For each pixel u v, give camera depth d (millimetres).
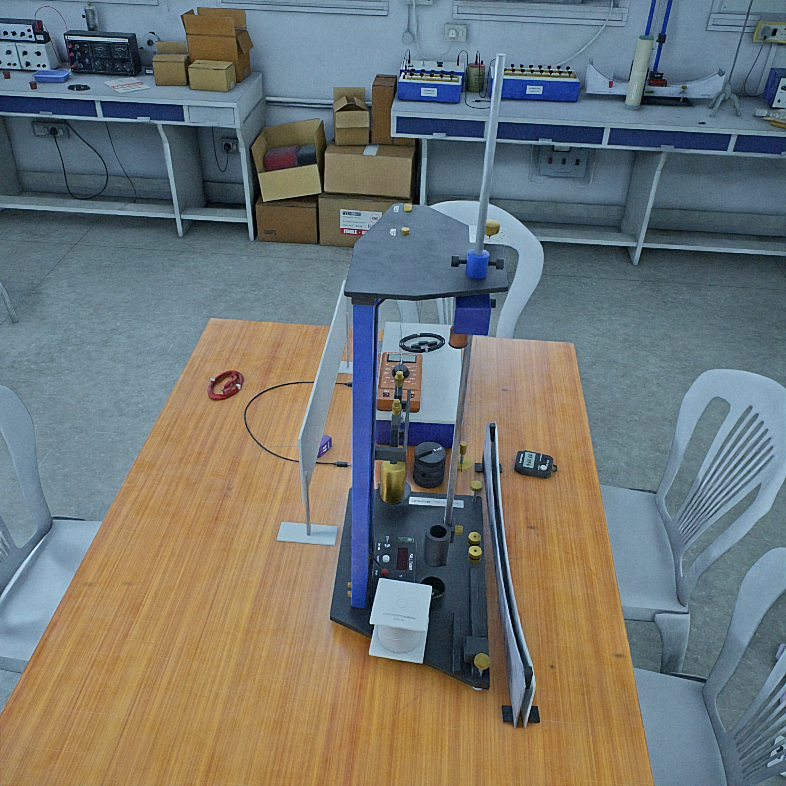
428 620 1188
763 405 1595
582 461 1540
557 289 3630
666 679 1518
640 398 2962
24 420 1683
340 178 3703
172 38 3819
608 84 3573
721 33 3584
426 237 978
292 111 3987
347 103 3646
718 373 1720
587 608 1254
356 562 1142
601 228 4183
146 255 3803
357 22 3697
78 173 4307
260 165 3839
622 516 1881
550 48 3690
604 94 3699
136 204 3999
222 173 4230
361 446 1002
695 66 3681
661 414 2886
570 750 1062
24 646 1540
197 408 1646
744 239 4116
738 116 3473
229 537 1357
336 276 3679
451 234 988
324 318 3372
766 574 1344
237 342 1852
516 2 3582
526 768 1041
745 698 1958
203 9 3682
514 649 1099
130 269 3684
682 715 1467
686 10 3539
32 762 1031
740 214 4070
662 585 1713
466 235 987
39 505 1748
